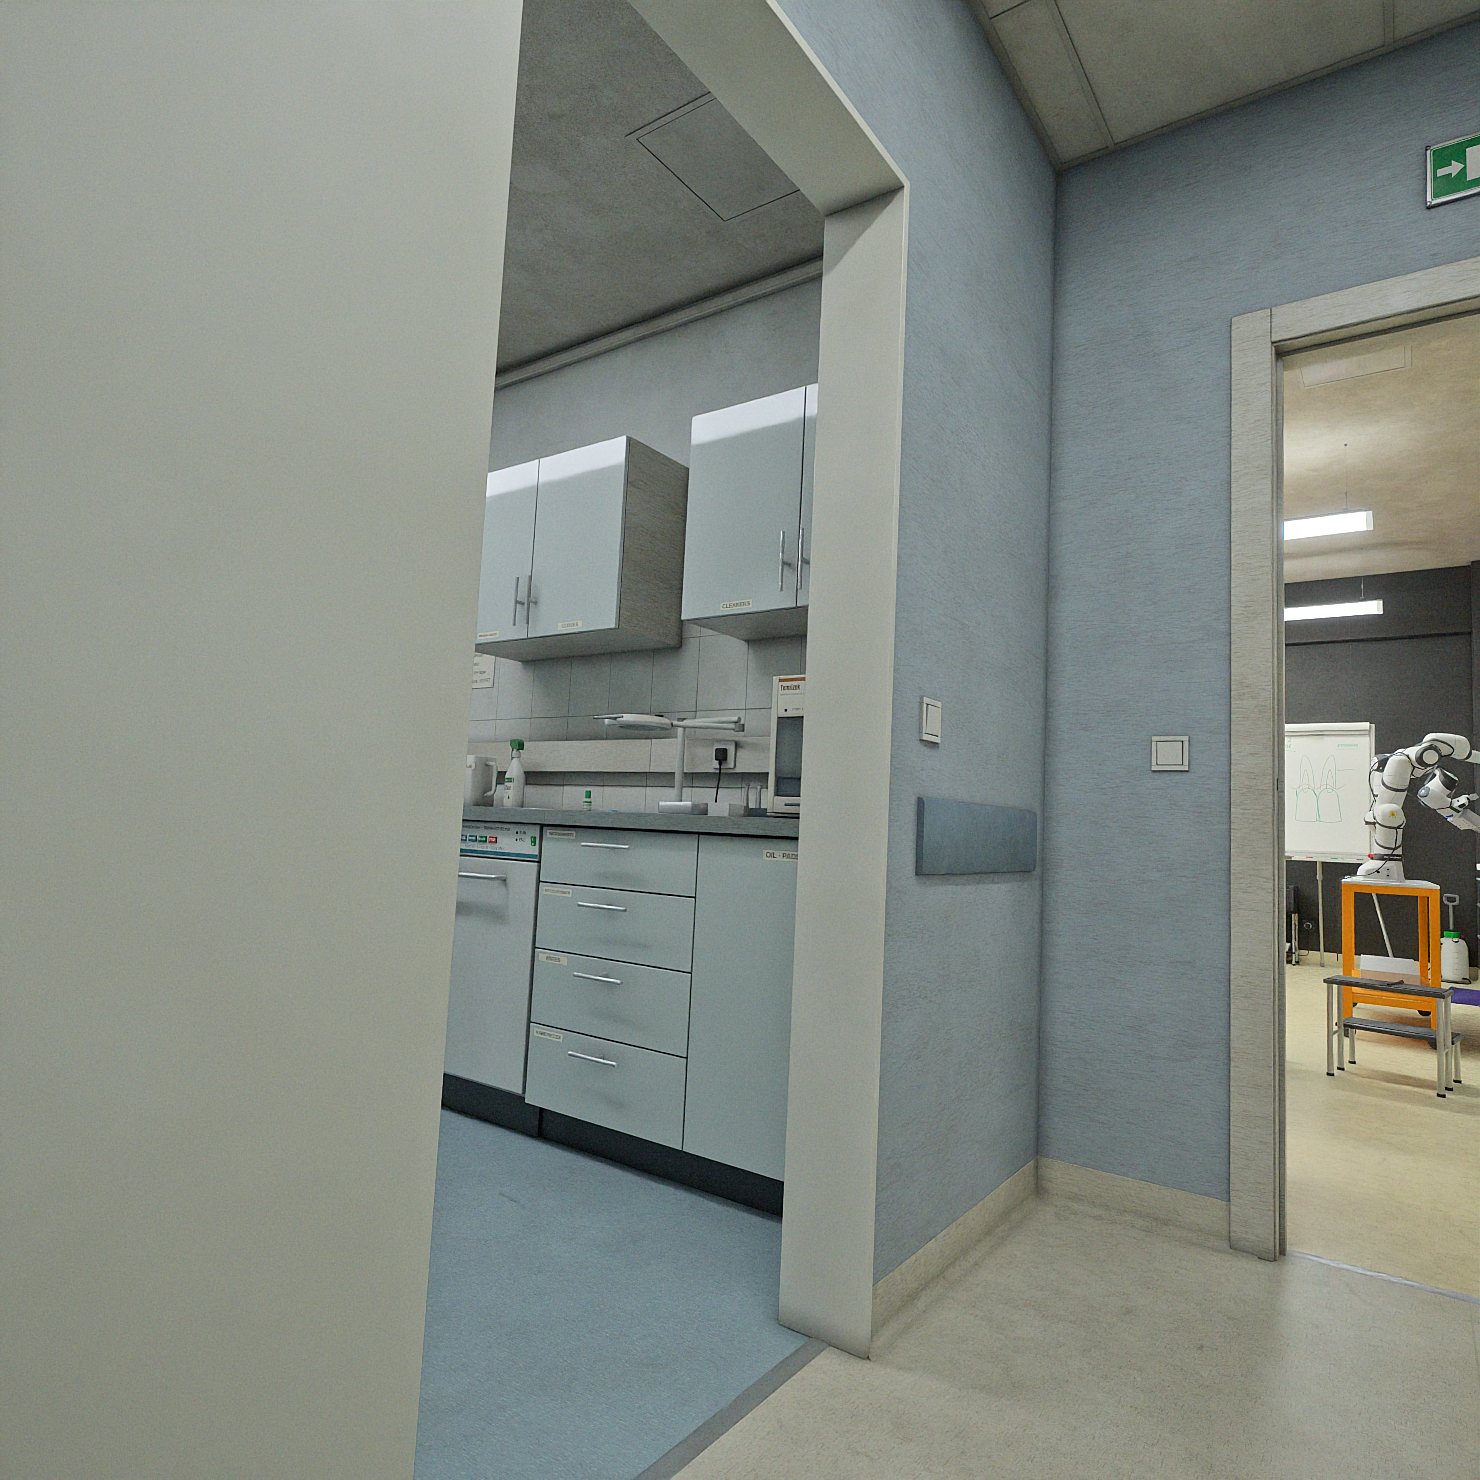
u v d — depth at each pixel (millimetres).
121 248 527
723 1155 2145
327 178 658
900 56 1760
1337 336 2145
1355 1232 2189
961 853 1913
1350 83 2158
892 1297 1665
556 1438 1327
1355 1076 3747
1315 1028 4744
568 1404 1405
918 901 1777
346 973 679
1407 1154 2787
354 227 680
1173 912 2198
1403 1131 3021
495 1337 1576
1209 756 2187
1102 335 2433
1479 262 1973
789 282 3017
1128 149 2442
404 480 728
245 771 602
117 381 526
